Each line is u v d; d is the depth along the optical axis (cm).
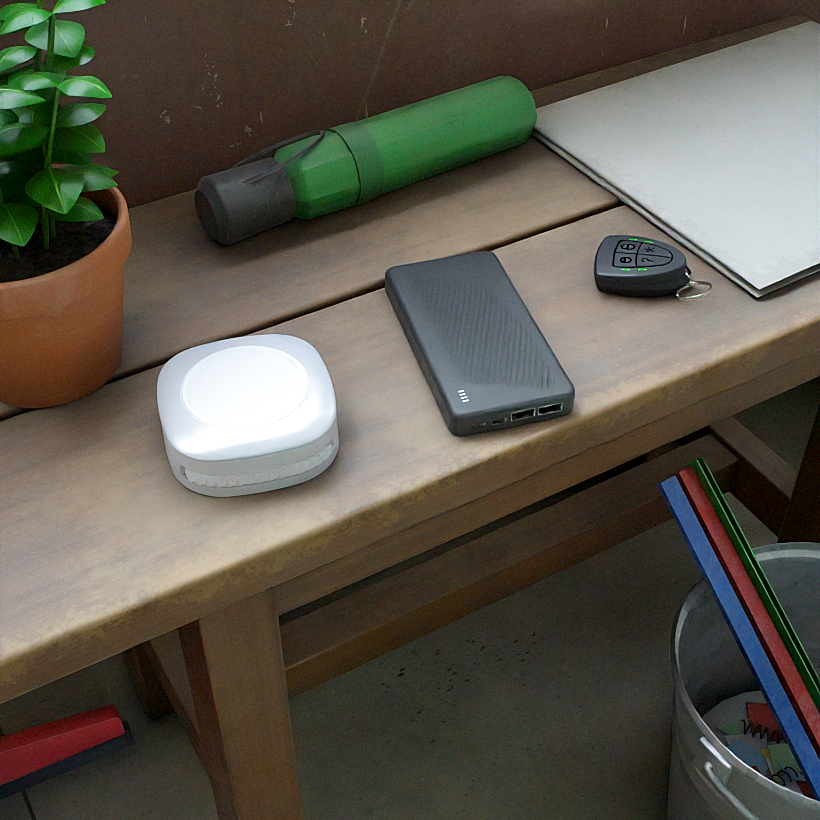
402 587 95.5
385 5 84.2
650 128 85.5
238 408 60.9
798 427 129.8
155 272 75.0
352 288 73.7
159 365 69.3
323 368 63.7
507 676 106.5
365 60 86.1
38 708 104.3
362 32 84.5
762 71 91.8
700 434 109.8
